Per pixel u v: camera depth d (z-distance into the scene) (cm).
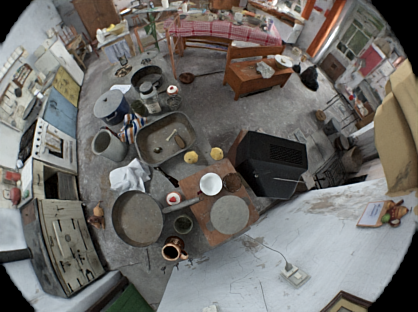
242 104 186.7
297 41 250.5
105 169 154.0
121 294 80.3
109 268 111.3
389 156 22.7
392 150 20.6
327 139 172.7
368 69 107.0
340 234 36.2
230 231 47.3
